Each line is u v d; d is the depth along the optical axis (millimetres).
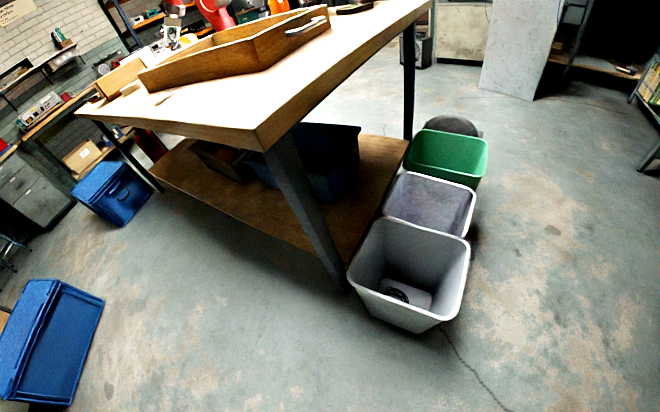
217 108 273
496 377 577
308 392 664
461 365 628
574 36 1544
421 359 669
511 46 1317
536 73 1310
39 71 1514
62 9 1471
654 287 553
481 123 1386
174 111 317
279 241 1093
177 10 937
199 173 1262
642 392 384
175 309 944
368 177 965
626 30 1246
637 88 1148
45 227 1623
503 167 1113
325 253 563
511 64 1399
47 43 1485
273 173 369
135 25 1916
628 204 794
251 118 227
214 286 993
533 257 788
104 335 894
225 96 298
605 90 1422
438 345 685
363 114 1706
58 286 793
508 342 632
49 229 1677
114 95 652
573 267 716
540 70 1278
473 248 877
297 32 349
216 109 271
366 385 651
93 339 884
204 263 1089
